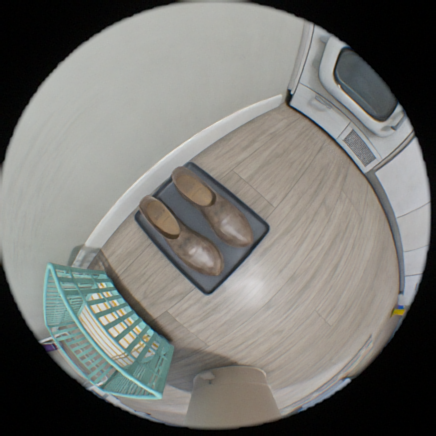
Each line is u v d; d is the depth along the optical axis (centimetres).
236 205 41.0
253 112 47.4
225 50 15.4
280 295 33.9
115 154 23.9
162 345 24.8
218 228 35.4
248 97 38.4
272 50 17.7
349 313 27.0
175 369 26.1
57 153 10.8
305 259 36.2
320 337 26.4
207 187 38.8
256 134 48.8
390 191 25.7
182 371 25.8
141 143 27.6
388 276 25.5
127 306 30.7
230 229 35.0
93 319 27.6
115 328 27.6
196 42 10.7
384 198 34.7
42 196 11.4
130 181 34.0
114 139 20.9
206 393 13.1
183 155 41.9
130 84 13.3
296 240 37.9
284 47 15.8
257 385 14.9
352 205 39.7
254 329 31.3
